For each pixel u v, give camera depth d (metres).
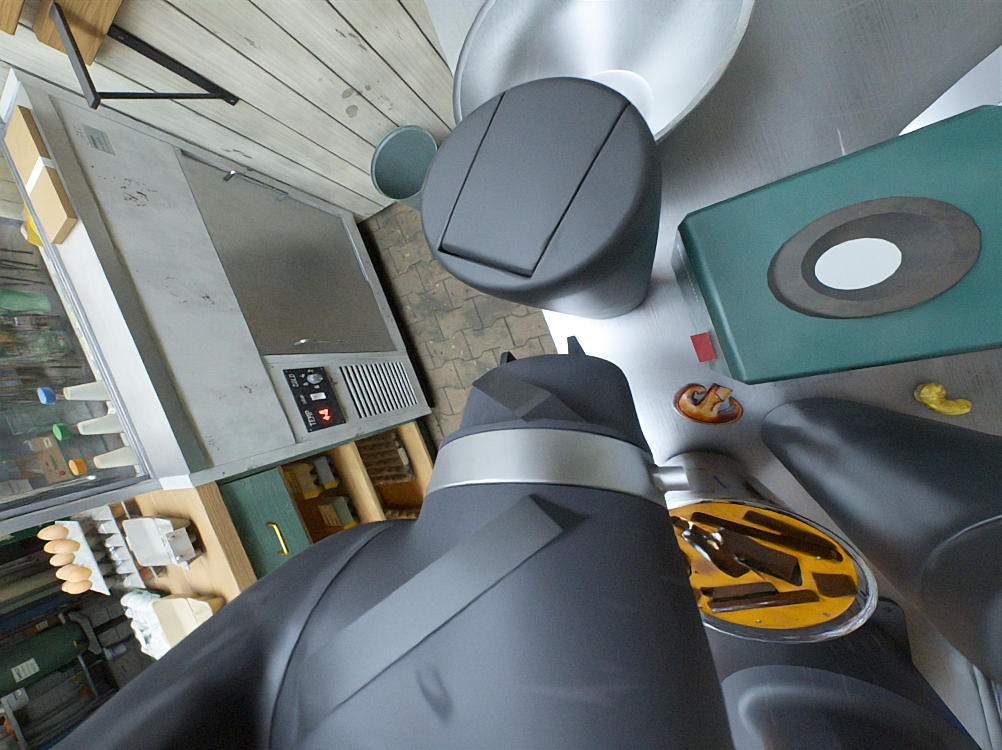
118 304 0.644
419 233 1.328
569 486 0.078
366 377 1.126
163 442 0.680
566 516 0.071
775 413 0.225
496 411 0.118
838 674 0.185
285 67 0.734
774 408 0.235
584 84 0.083
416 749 0.051
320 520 1.259
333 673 0.061
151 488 0.714
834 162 0.137
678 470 0.094
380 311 1.290
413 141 0.997
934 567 0.084
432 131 1.004
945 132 0.121
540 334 1.200
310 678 0.062
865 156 0.131
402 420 1.202
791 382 0.225
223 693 0.062
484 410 0.123
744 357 0.160
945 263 0.120
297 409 0.888
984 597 0.073
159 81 0.707
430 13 0.281
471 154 0.099
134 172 0.738
